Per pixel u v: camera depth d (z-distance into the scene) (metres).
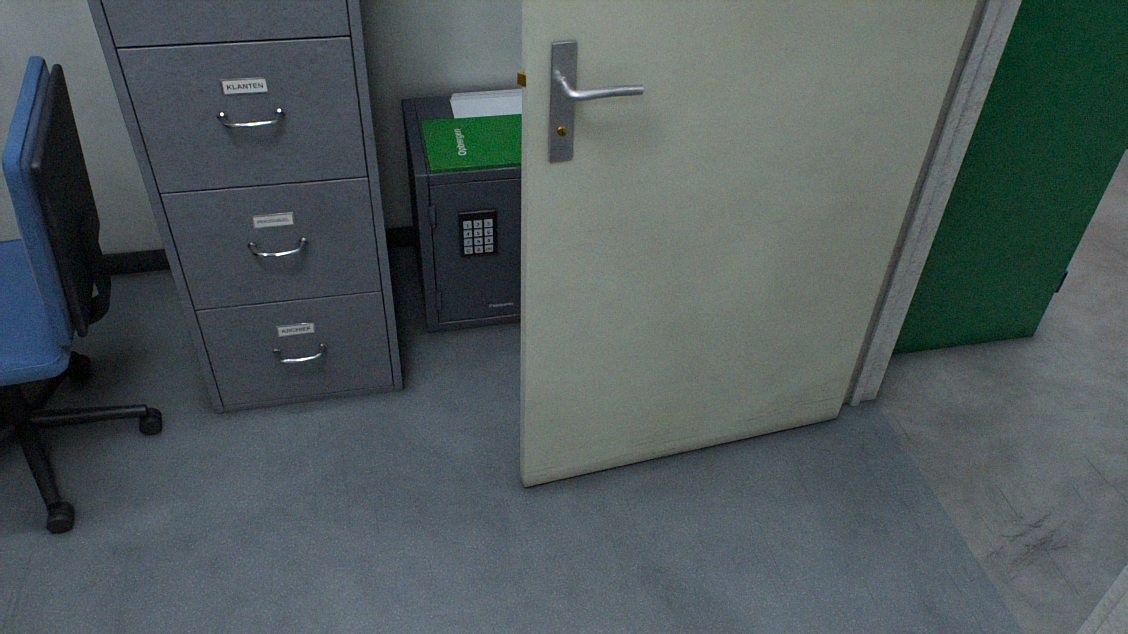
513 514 2.139
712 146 1.706
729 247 1.886
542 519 2.132
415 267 2.820
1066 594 2.037
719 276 1.932
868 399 2.464
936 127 1.913
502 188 2.340
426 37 2.482
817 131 1.760
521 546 2.074
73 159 1.888
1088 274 2.926
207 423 2.314
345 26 1.770
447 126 2.425
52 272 1.725
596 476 2.234
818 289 2.053
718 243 1.870
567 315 1.871
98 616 1.907
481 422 2.351
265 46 1.762
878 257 2.045
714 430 2.273
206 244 2.014
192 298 2.098
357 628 1.908
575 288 1.830
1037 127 2.173
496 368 2.502
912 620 1.973
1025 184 2.285
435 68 2.544
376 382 2.388
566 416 2.071
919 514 2.186
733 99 1.653
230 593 1.958
